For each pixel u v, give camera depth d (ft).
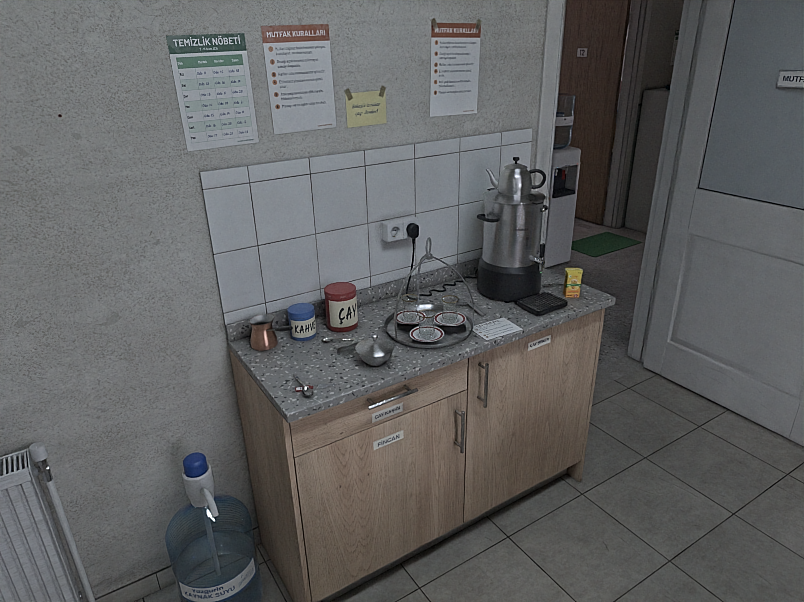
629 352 11.600
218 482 6.873
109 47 4.816
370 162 6.471
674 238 9.990
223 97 5.426
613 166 18.535
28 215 4.914
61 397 5.570
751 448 9.026
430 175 6.970
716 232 9.339
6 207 4.810
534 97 7.466
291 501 5.643
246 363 5.846
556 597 6.723
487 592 6.801
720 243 9.362
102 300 5.469
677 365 10.559
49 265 5.128
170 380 6.109
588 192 19.461
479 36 6.704
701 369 10.167
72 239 5.156
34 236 4.990
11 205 4.824
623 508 7.950
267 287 6.314
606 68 17.732
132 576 6.678
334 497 5.875
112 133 5.041
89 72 4.800
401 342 6.115
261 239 6.087
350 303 6.306
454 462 6.722
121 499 6.273
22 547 5.430
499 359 6.526
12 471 5.426
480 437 6.824
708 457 8.857
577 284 7.050
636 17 16.617
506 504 8.017
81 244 5.209
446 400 6.283
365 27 5.939
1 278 4.965
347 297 6.252
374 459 5.998
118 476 6.163
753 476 8.465
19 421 5.439
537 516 7.848
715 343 9.835
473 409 6.580
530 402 7.120
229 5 5.193
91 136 4.964
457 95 6.818
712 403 10.123
